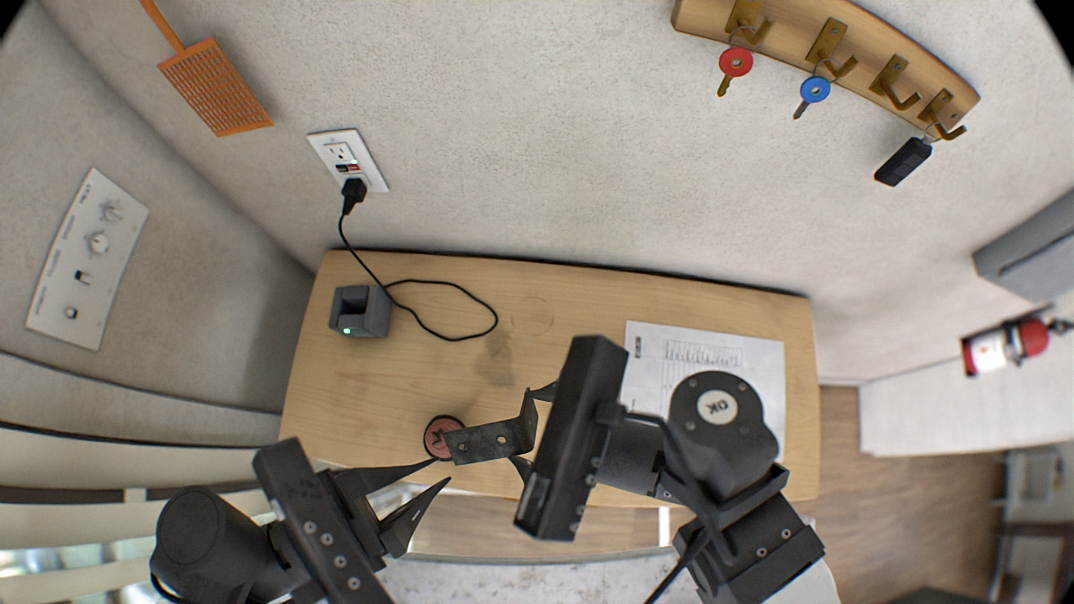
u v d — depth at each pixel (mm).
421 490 1134
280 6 176
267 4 170
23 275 134
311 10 186
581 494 189
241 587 141
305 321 555
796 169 301
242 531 151
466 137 342
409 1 192
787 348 529
